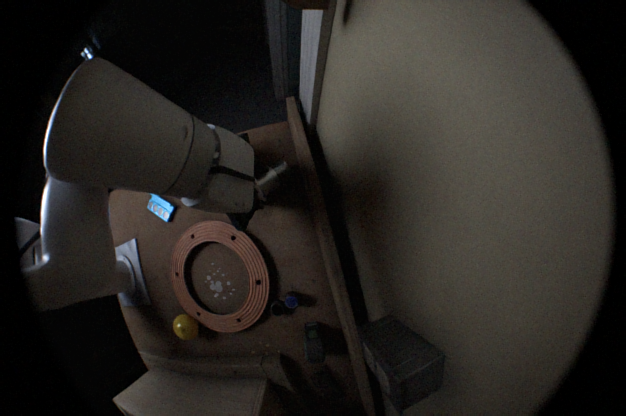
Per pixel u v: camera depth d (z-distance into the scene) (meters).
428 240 0.102
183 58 1.061
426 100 0.070
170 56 1.492
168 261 0.311
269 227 0.351
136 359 0.655
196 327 0.260
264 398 0.194
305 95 0.270
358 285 0.304
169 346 0.264
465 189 0.064
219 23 1.744
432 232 0.096
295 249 0.348
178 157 0.088
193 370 0.232
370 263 0.222
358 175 0.197
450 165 0.070
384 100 0.106
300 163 0.336
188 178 0.107
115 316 0.819
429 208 0.096
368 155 0.160
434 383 0.073
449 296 0.083
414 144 0.094
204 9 1.607
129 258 0.284
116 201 0.309
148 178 0.074
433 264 0.099
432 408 0.072
